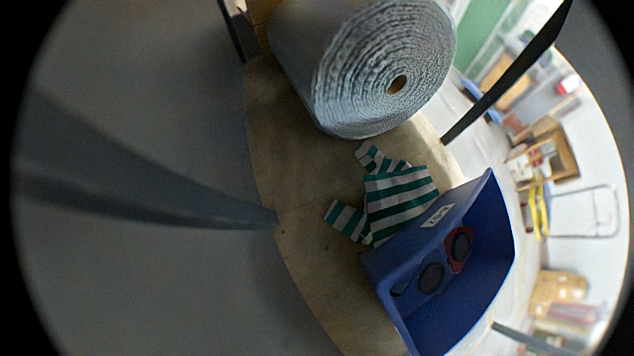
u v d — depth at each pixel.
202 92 0.182
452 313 0.146
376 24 0.089
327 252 0.304
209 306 0.071
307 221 0.325
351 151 0.381
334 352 0.205
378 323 0.236
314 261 0.297
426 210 0.323
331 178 0.357
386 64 0.161
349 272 0.289
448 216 0.189
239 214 0.163
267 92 0.469
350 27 0.094
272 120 0.417
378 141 0.394
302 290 0.272
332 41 0.106
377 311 0.250
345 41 0.109
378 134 0.393
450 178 0.363
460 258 0.216
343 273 0.288
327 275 0.286
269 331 0.118
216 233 0.151
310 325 0.231
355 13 0.073
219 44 0.261
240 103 0.471
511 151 0.684
